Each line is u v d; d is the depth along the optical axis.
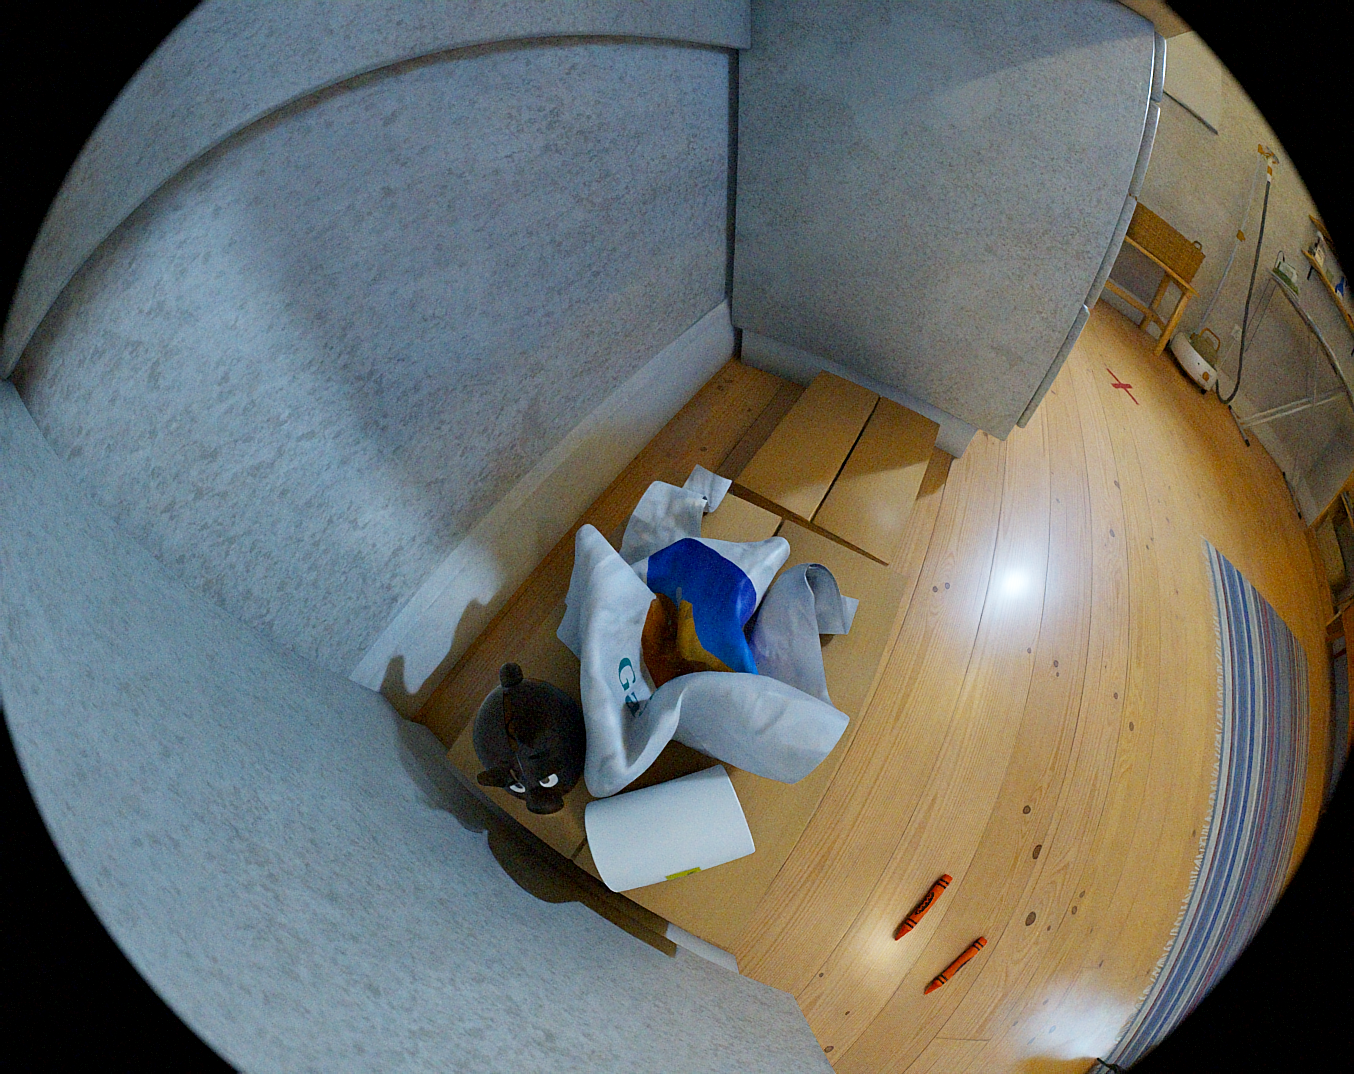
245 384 0.184
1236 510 0.593
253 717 0.149
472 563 0.478
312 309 0.208
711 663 0.320
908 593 0.556
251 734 0.136
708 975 0.222
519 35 0.165
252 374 0.187
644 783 0.305
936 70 0.255
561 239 0.380
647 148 0.392
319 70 0.081
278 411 0.218
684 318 0.666
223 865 0.052
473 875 0.202
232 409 0.181
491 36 0.149
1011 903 0.289
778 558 0.343
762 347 0.787
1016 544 0.589
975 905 0.302
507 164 0.276
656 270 0.540
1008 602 0.534
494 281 0.342
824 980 0.279
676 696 0.257
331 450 0.276
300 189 0.147
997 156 0.301
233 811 0.081
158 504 0.140
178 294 0.106
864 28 0.252
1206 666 0.388
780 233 0.576
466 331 0.346
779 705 0.256
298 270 0.182
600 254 0.438
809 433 0.594
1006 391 0.536
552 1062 0.069
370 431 0.304
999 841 0.346
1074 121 0.192
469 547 0.469
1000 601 0.536
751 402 0.778
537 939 0.171
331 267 0.204
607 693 0.262
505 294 0.362
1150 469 0.685
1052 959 0.206
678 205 0.499
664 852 0.220
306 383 0.231
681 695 0.260
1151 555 0.550
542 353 0.447
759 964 0.302
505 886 0.216
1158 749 0.343
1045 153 0.254
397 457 0.342
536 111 0.258
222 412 0.174
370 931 0.089
